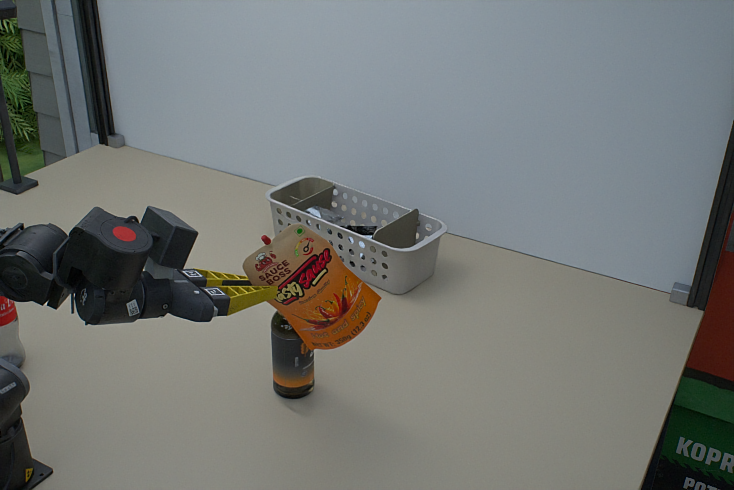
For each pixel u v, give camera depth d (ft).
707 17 4.030
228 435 3.596
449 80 4.872
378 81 5.118
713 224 4.345
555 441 3.614
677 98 4.262
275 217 5.030
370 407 3.785
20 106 15.743
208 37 5.648
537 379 4.000
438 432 3.647
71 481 3.334
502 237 5.144
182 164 6.217
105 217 2.705
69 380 3.905
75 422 3.646
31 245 2.701
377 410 3.768
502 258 5.055
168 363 4.040
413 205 5.381
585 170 4.682
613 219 4.722
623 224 4.704
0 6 5.225
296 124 5.584
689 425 5.870
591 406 3.830
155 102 6.165
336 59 5.205
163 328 4.304
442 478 3.399
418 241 4.914
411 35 4.872
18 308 4.436
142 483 3.334
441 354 4.162
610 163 4.590
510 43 4.588
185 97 5.991
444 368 4.060
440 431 3.653
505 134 4.837
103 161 6.231
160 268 2.884
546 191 4.860
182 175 6.038
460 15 4.666
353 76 5.195
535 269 4.945
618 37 4.282
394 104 5.131
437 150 5.115
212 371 3.993
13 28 14.486
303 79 5.398
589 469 3.466
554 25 4.423
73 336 4.221
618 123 4.473
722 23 4.008
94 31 6.075
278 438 3.587
